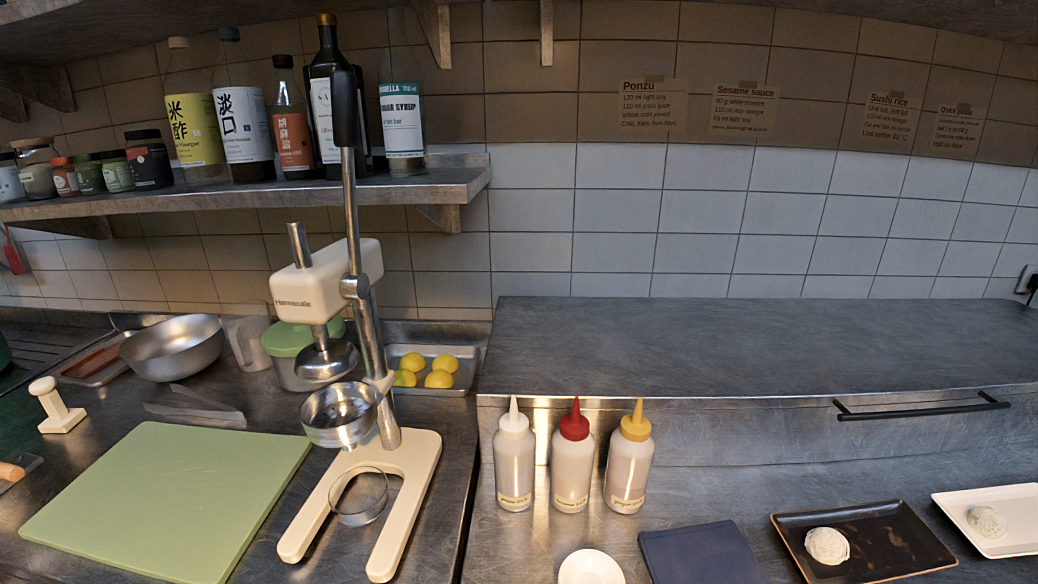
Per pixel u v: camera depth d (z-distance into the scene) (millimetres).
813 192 813
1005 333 675
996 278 855
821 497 537
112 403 741
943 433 569
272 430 697
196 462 594
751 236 861
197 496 531
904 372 580
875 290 892
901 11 594
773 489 560
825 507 505
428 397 797
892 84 711
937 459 573
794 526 491
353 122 380
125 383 812
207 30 728
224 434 660
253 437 657
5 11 469
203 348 823
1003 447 571
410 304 979
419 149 622
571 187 844
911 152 760
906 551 431
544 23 714
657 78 748
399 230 904
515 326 772
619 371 621
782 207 831
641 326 764
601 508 548
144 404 718
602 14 709
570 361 652
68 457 587
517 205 866
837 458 596
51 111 821
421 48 750
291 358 935
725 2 670
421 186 559
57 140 852
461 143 820
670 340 710
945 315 766
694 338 715
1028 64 657
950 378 554
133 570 416
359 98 685
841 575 418
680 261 895
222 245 945
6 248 935
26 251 994
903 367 594
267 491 551
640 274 913
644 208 852
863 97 728
